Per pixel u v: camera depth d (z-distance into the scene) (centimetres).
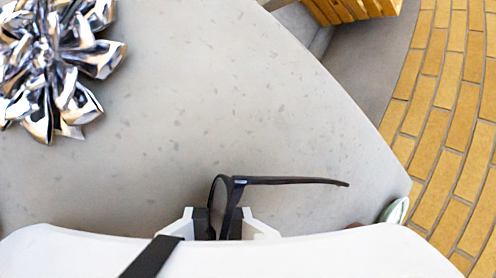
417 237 7.7
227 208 9.9
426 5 58.6
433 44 53.8
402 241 7.6
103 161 9.9
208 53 11.0
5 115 5.1
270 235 9.8
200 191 13.3
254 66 12.6
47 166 8.2
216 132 12.7
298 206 18.5
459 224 33.8
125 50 8.2
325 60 96.6
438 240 36.6
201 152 12.6
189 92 11.2
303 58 14.1
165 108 10.8
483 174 32.6
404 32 65.0
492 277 20.4
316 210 20.2
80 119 7.9
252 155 14.4
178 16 9.6
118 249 6.5
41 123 6.9
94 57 7.6
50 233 6.1
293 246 7.9
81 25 6.1
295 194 17.8
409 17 64.5
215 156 13.1
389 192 29.5
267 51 12.7
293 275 6.3
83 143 9.1
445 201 39.2
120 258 6.1
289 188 17.2
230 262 6.8
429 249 6.7
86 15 6.8
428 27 56.5
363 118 19.6
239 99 12.8
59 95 6.4
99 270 5.3
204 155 12.7
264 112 13.9
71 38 6.2
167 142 11.4
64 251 5.5
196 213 11.7
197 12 10.0
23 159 7.4
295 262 6.9
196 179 12.9
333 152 18.7
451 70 46.8
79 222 9.8
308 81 14.9
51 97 7.5
